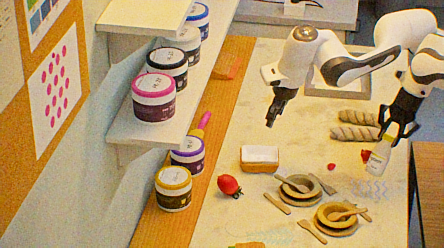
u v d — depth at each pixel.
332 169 2.703
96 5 1.928
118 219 2.292
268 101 3.068
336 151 2.804
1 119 1.438
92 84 1.955
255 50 3.395
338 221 2.479
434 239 2.714
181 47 2.305
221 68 3.211
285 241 2.426
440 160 3.079
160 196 2.519
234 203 2.572
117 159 2.213
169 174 2.534
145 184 2.557
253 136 2.878
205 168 2.724
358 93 3.061
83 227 1.993
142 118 2.110
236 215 2.524
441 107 4.677
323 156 2.779
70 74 1.751
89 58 1.915
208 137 2.873
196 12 2.445
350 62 2.353
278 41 3.460
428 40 2.426
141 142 2.073
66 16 1.701
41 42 1.583
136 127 2.114
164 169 2.556
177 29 1.903
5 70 1.432
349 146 2.828
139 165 2.462
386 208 2.552
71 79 1.760
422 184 2.958
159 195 2.520
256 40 3.470
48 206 1.746
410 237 3.763
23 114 1.531
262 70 2.441
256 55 3.360
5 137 1.462
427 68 2.302
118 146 2.203
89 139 1.973
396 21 2.475
